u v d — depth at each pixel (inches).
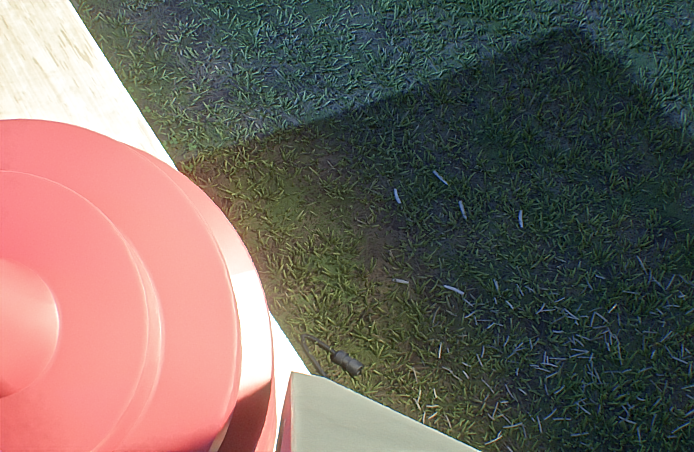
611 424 55.93
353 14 70.07
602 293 60.09
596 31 70.32
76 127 5.16
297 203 62.15
